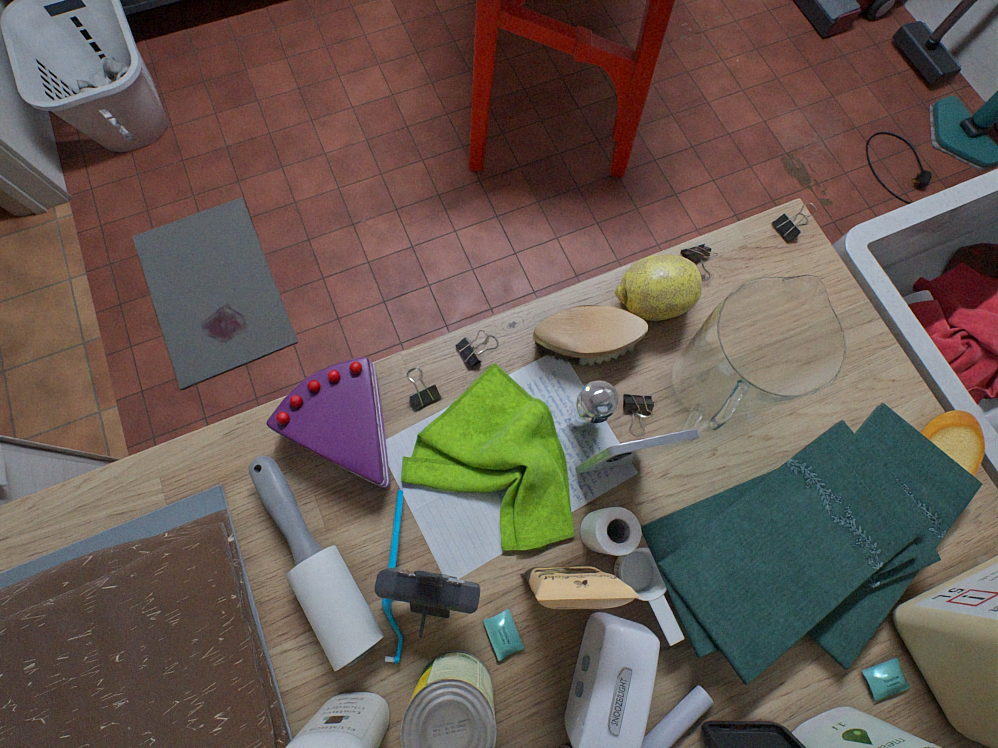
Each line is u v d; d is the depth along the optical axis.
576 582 0.395
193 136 1.774
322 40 1.910
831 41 1.982
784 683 0.518
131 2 1.723
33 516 0.542
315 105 1.826
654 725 0.504
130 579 0.486
